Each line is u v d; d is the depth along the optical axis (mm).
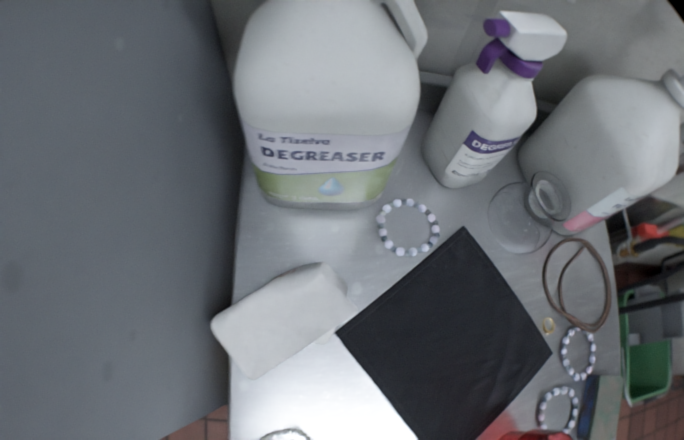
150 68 202
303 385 379
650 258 1088
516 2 254
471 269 404
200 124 337
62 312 140
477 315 393
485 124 288
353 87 221
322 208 409
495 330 389
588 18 230
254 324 354
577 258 410
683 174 448
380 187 370
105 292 183
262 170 334
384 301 396
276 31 202
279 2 201
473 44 342
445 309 394
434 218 408
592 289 401
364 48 203
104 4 124
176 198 293
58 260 136
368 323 391
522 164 423
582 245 414
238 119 519
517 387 375
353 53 205
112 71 156
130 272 215
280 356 376
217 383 449
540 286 401
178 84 260
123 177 195
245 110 248
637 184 243
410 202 411
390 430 368
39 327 121
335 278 357
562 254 411
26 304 113
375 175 333
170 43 225
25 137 100
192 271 349
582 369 378
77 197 148
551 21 182
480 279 402
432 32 337
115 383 190
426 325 391
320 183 346
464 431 366
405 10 193
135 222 218
